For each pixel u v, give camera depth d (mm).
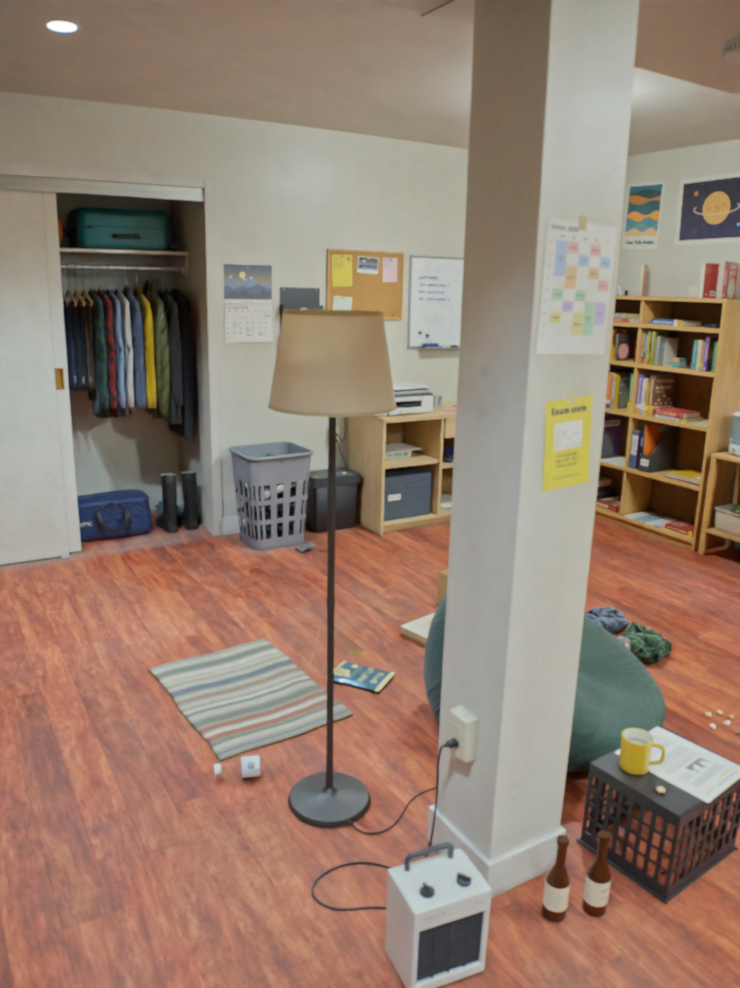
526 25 1447
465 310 1719
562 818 2208
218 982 1645
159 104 3857
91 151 3835
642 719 2439
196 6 2480
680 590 3964
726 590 3972
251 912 1844
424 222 4924
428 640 2651
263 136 4264
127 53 2995
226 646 3251
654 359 4725
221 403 4515
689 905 1878
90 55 3017
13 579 3926
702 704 2844
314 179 4478
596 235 1573
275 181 4362
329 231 4605
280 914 1841
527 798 1894
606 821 2023
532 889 1934
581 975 1677
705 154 4513
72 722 2646
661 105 3632
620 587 3994
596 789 2086
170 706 2770
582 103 1476
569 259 1549
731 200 4405
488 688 1805
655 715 2482
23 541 4138
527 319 1549
